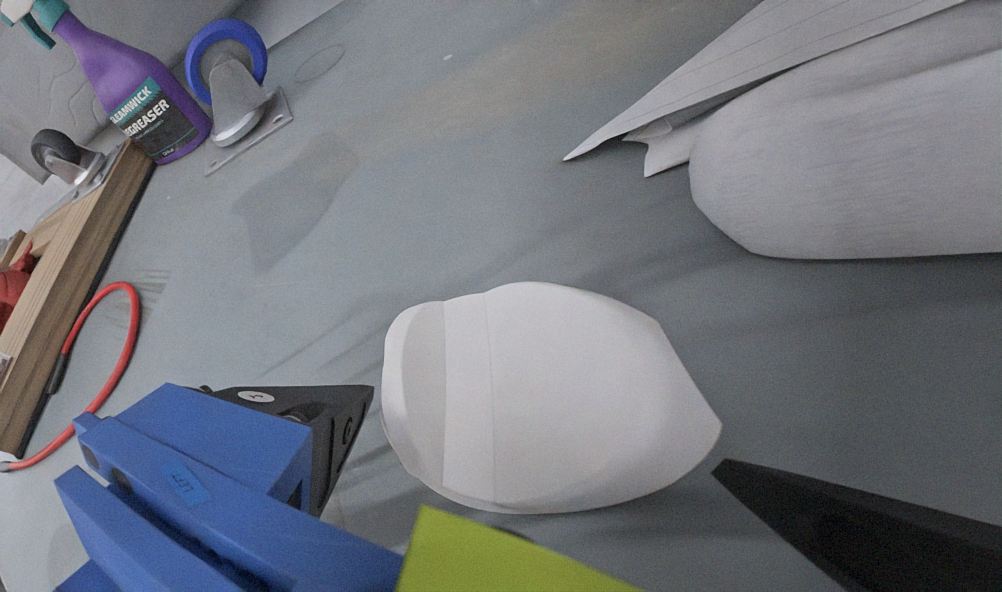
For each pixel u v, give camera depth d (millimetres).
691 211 82
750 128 65
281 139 262
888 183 61
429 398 83
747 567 60
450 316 93
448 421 82
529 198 111
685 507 65
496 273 110
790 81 65
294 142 247
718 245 77
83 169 428
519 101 128
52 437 310
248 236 236
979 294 63
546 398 61
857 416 62
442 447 79
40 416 352
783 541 60
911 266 66
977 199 59
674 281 78
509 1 155
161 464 59
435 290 127
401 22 215
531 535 76
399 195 159
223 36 234
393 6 232
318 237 188
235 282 224
